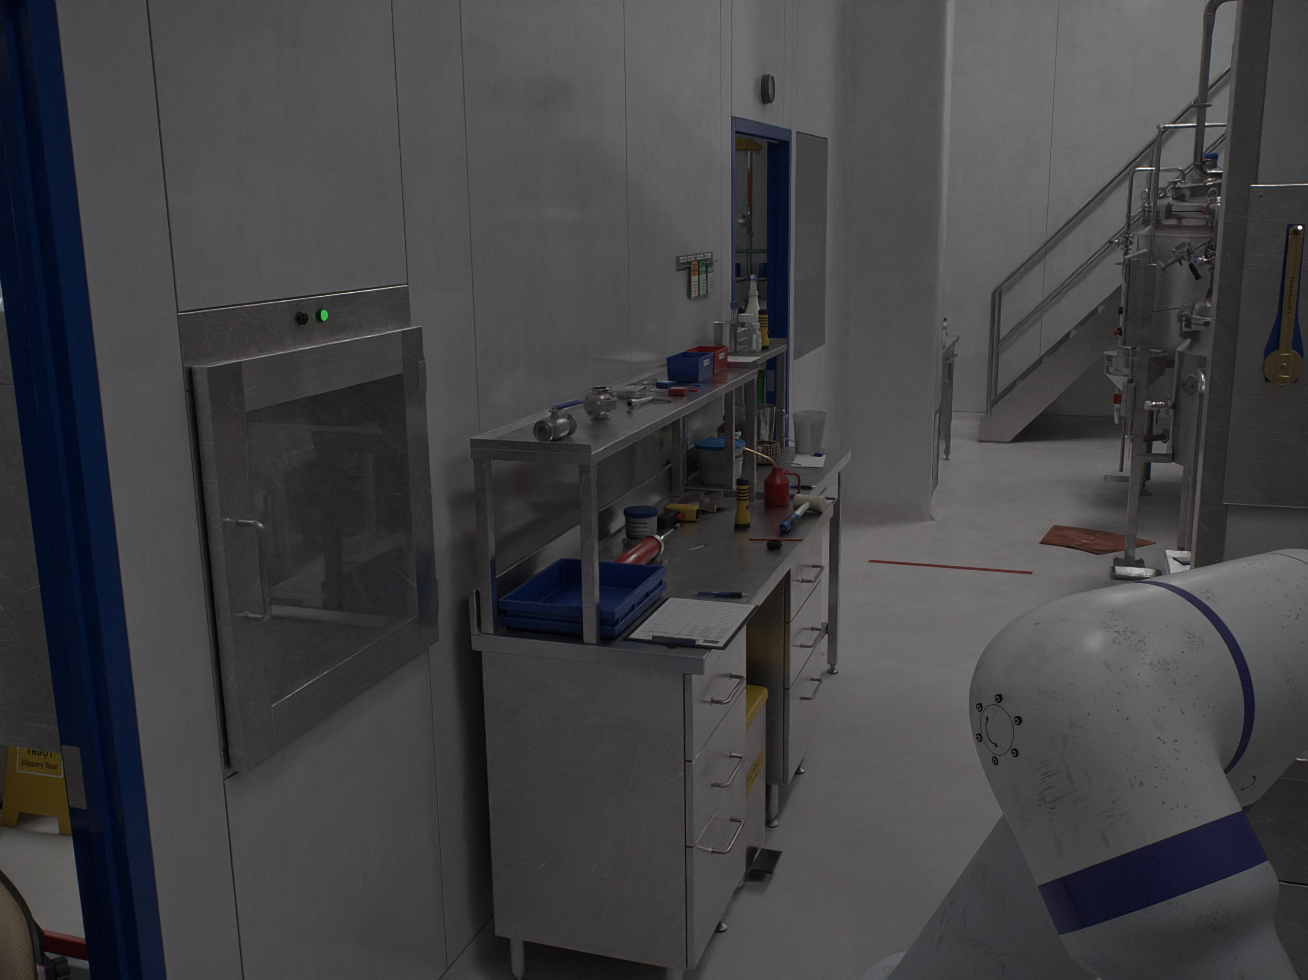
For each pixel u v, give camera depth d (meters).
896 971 1.027
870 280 7.102
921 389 7.141
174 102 1.869
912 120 6.843
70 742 1.853
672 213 4.152
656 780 2.713
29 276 1.674
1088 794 0.624
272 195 2.107
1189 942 0.597
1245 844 0.617
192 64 1.901
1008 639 0.679
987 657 0.685
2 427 2.065
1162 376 7.198
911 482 7.275
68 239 1.687
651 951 2.812
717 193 4.644
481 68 2.798
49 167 1.649
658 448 4.154
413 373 2.522
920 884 3.418
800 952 3.115
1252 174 2.368
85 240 1.718
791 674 3.616
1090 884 0.620
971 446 9.538
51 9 1.637
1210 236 6.837
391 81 2.443
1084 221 9.883
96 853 1.866
